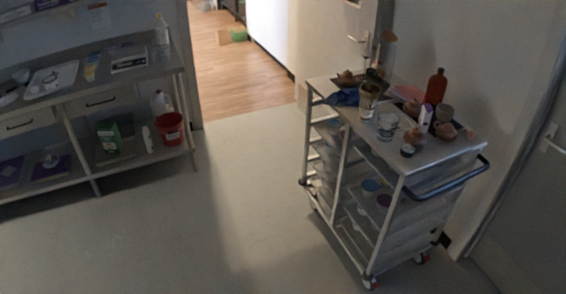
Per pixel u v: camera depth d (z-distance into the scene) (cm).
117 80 185.7
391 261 160.9
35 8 169.5
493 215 160.5
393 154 122.6
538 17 102.1
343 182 167.0
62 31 204.4
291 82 369.3
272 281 181.7
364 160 163.1
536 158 129.3
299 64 298.0
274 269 187.9
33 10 175.5
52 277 177.6
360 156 162.5
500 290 162.0
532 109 116.7
